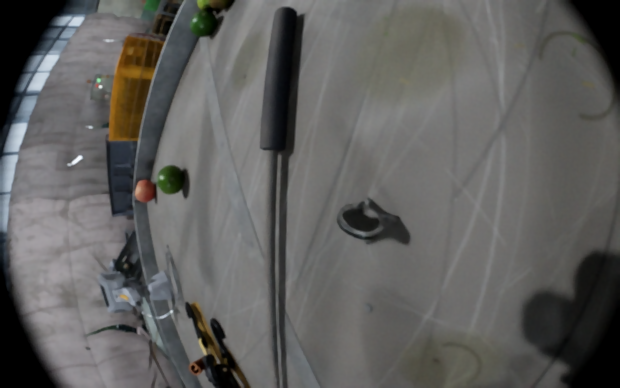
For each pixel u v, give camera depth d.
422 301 0.130
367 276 0.157
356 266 0.163
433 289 0.125
